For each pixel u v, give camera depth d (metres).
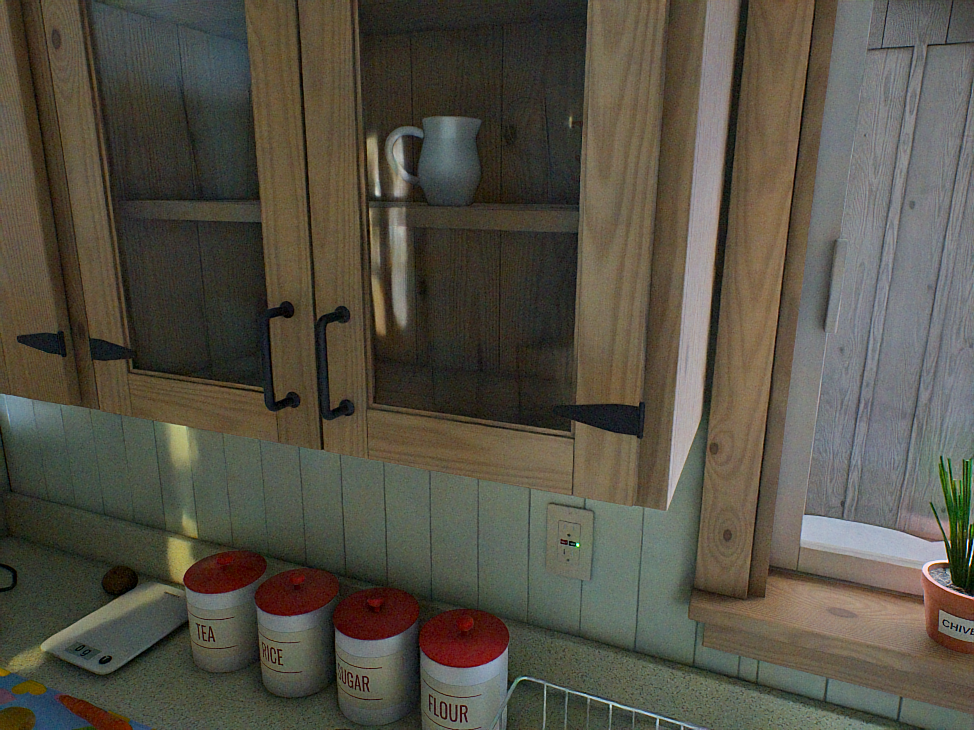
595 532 0.997
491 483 1.046
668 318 0.567
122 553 1.397
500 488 1.042
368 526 1.160
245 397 0.742
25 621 1.236
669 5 0.511
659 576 0.973
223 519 1.292
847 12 0.817
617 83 0.522
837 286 0.865
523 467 0.629
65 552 1.468
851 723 0.892
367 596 1.056
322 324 0.634
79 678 1.094
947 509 0.825
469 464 0.651
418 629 1.030
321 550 1.214
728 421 0.868
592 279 0.564
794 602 0.911
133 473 1.362
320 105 0.626
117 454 1.367
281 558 1.256
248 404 0.743
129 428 1.336
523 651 1.068
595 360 0.579
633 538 0.976
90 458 1.402
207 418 0.772
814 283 0.896
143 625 1.197
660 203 0.549
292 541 1.236
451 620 0.999
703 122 0.560
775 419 0.863
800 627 0.859
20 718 0.962
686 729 0.987
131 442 1.343
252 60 0.643
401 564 1.150
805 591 0.936
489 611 1.101
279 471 1.210
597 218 0.551
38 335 0.849
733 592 0.917
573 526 1.005
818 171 0.865
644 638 1.005
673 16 0.515
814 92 0.767
